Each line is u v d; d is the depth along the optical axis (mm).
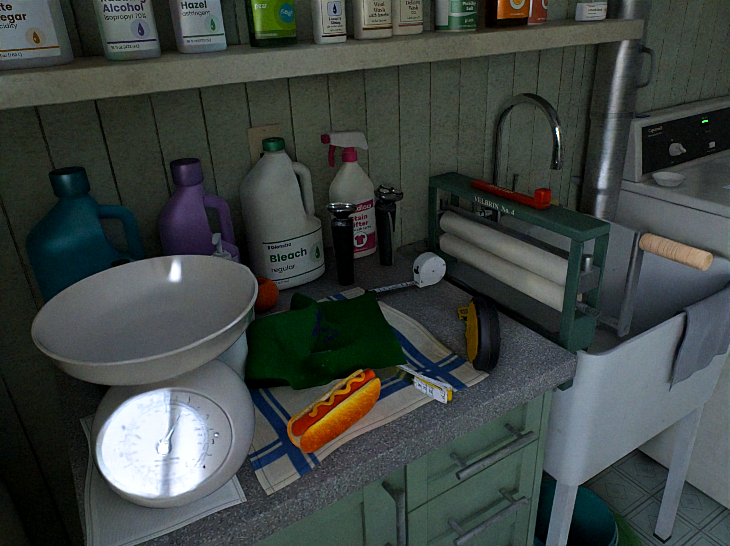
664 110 1681
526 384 805
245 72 810
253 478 662
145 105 975
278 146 1020
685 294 1342
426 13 1208
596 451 1084
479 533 877
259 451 700
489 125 1420
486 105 1392
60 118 913
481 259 1087
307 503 646
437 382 781
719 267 1260
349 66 894
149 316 694
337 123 1187
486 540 1002
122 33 765
